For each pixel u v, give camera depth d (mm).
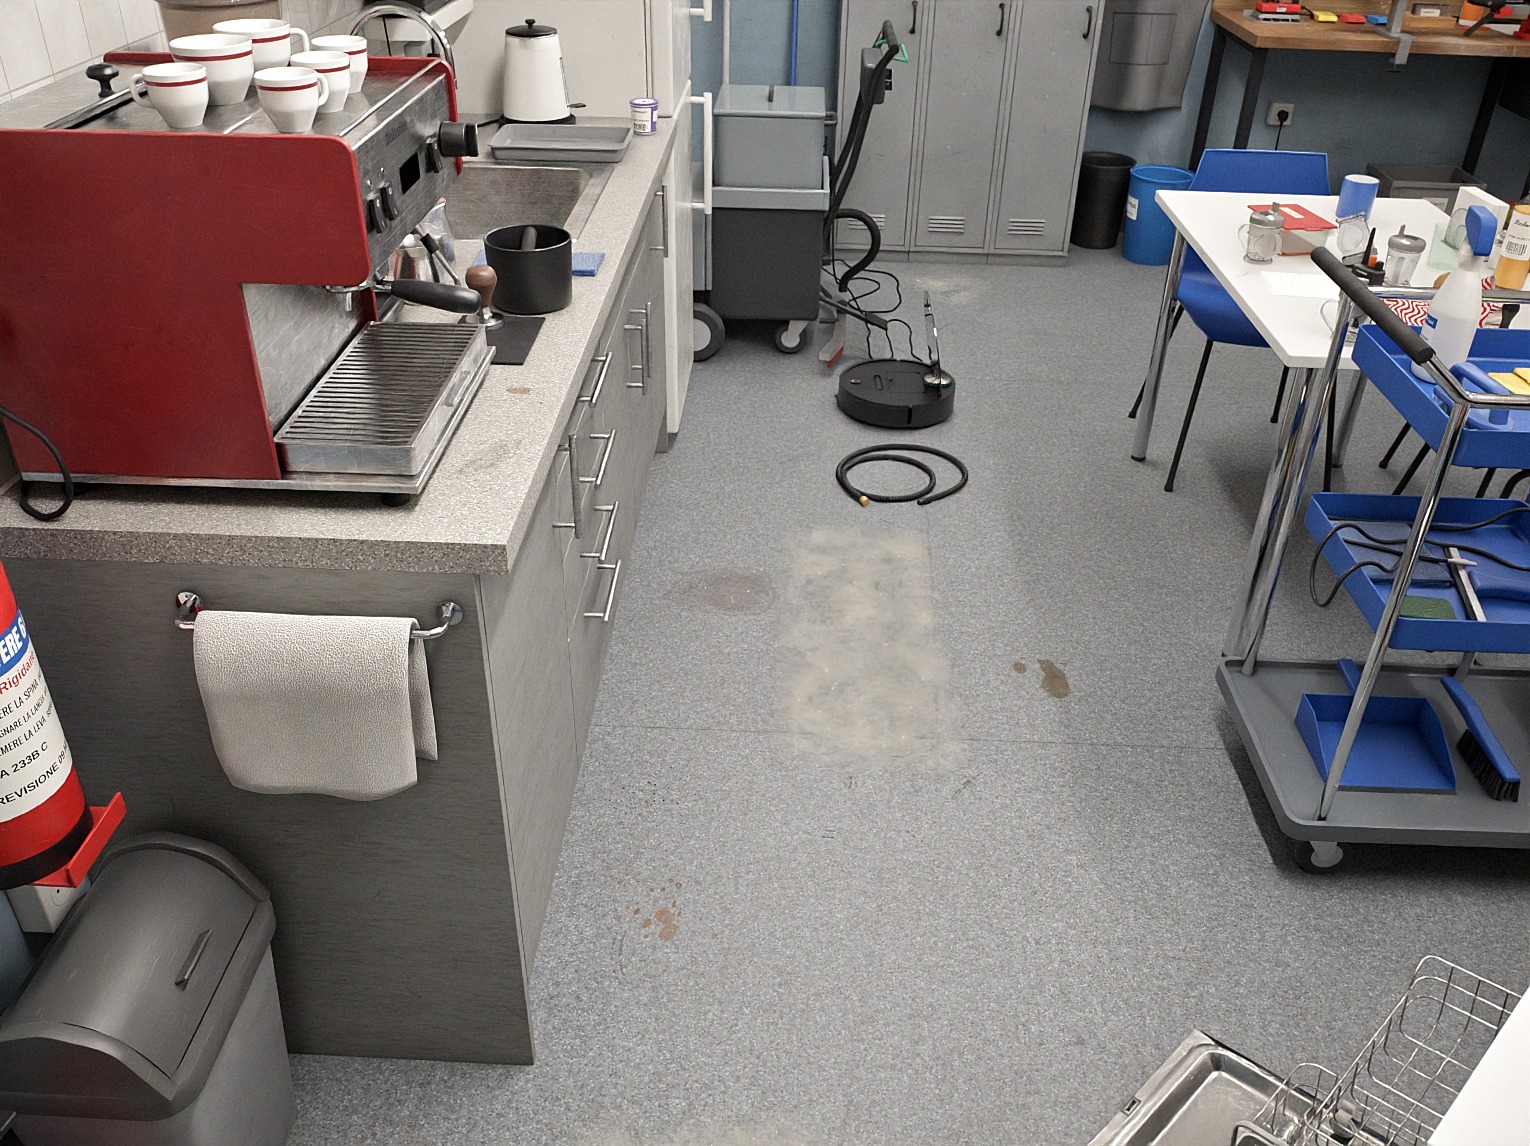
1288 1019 1980
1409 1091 1873
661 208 3198
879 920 2139
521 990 1795
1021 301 4666
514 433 1627
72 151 1235
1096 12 4485
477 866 1665
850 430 3725
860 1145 1786
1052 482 3475
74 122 1302
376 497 1480
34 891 1519
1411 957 2089
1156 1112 1777
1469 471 3581
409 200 1432
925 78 4628
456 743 1553
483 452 1581
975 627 2879
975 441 3679
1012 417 3822
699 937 2101
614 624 2862
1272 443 3707
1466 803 2195
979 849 2285
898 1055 1913
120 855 1587
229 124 1320
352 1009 1832
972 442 3674
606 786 2408
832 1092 1858
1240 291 2632
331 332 1615
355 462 1433
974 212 4884
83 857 1354
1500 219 2782
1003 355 4228
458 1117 1811
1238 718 2377
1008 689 2686
